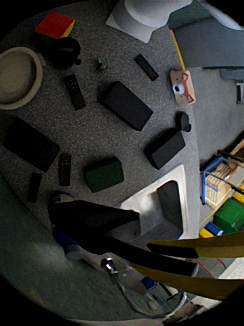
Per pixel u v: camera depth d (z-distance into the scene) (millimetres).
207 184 2012
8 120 267
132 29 285
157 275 57
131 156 440
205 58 781
